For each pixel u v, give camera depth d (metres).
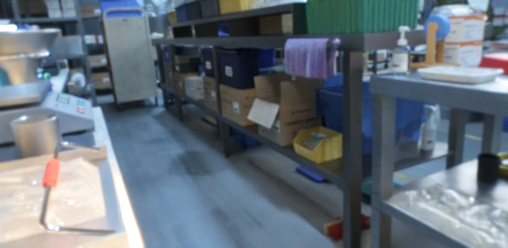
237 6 2.275
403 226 1.909
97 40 7.186
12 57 0.522
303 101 2.128
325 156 1.850
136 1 5.158
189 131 4.034
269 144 2.255
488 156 1.547
